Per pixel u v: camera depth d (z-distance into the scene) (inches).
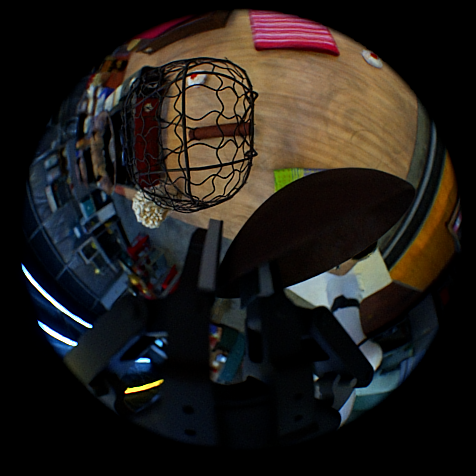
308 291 20.97
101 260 92.58
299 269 6.80
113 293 102.00
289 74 4.80
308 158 8.46
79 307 55.08
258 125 8.25
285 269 6.72
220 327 49.11
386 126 3.82
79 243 58.69
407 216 22.17
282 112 7.07
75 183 39.19
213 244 2.14
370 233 4.29
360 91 3.26
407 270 22.76
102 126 6.75
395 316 47.49
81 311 56.40
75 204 53.34
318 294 20.63
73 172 34.35
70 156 26.55
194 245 2.24
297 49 2.71
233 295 4.77
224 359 117.90
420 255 17.50
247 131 7.86
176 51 3.77
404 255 21.85
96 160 9.61
